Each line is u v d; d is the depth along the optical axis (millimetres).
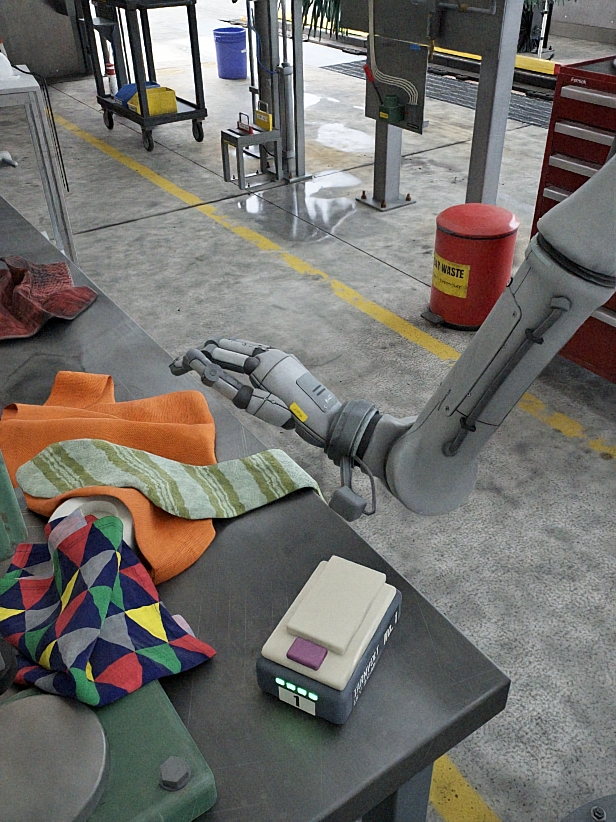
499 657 1644
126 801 466
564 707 1544
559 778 1424
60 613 579
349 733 537
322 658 531
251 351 679
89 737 486
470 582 1820
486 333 574
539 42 6955
